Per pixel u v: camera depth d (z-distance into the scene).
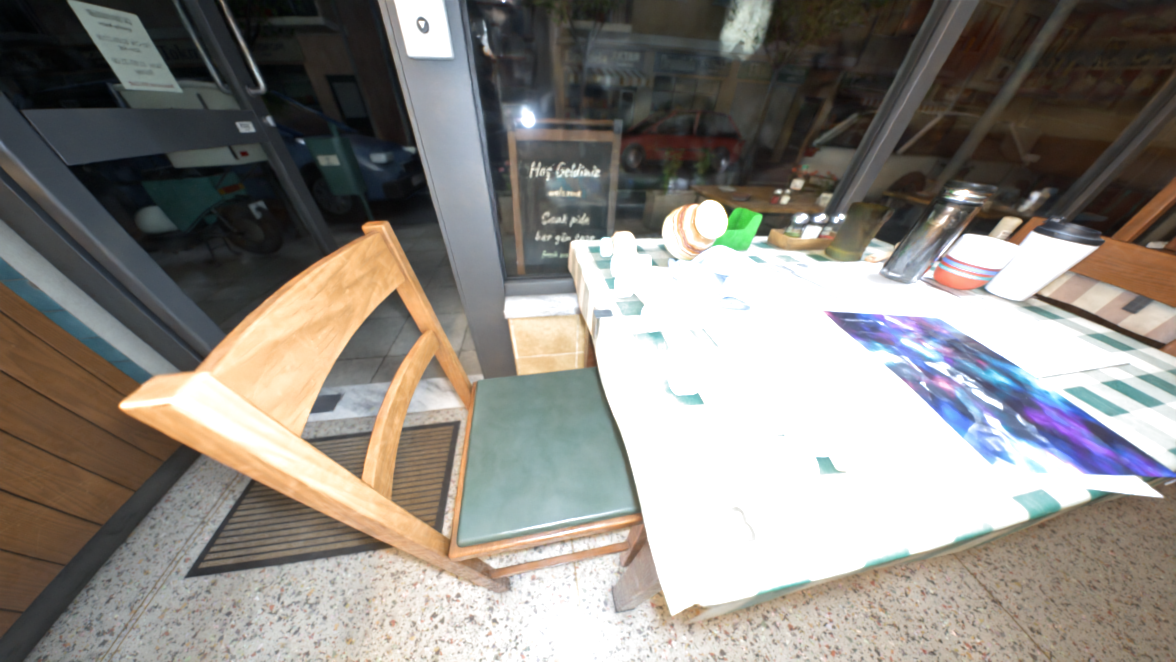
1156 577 0.722
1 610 0.532
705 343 0.375
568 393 0.679
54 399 0.647
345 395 1.226
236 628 0.643
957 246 0.507
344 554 0.770
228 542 0.777
